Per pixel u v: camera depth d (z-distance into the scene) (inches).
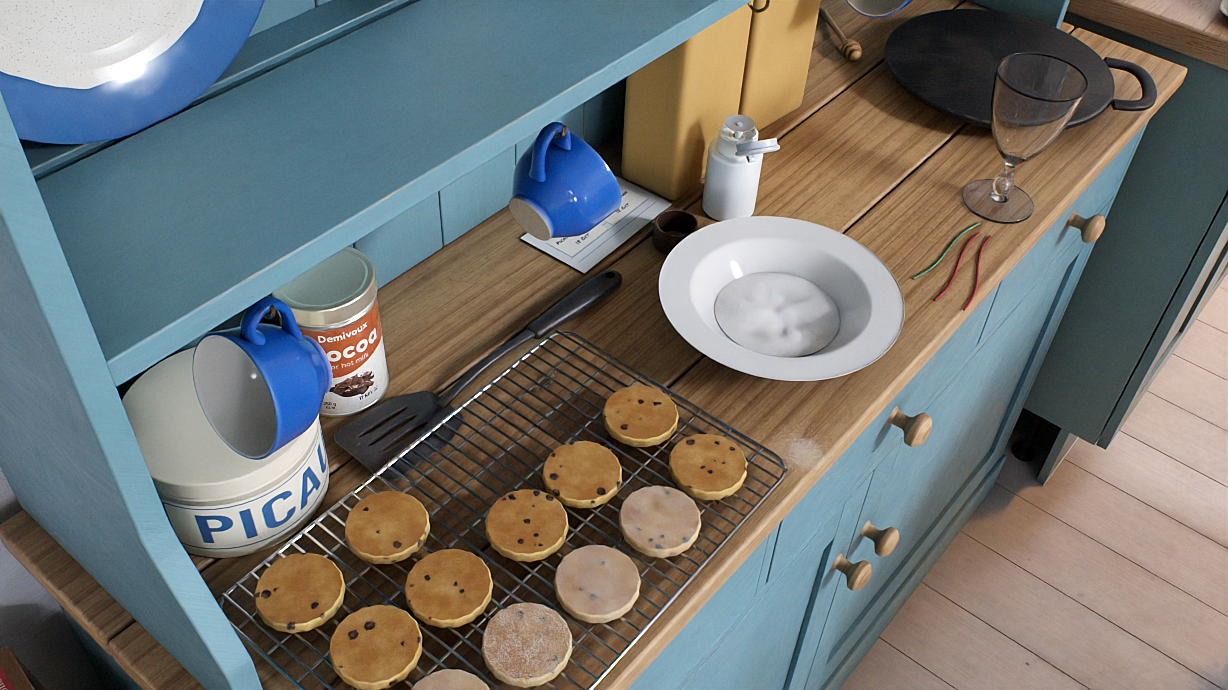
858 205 48.68
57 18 27.57
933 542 74.21
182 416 33.53
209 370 29.67
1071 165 51.48
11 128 19.22
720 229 44.30
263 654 31.69
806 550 45.94
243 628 32.97
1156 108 56.27
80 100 28.48
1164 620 75.05
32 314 22.06
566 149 34.39
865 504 50.74
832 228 47.47
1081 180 50.71
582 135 49.42
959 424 61.84
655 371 41.09
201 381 29.60
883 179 50.11
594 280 43.54
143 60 29.52
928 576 76.74
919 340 42.83
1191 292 68.12
